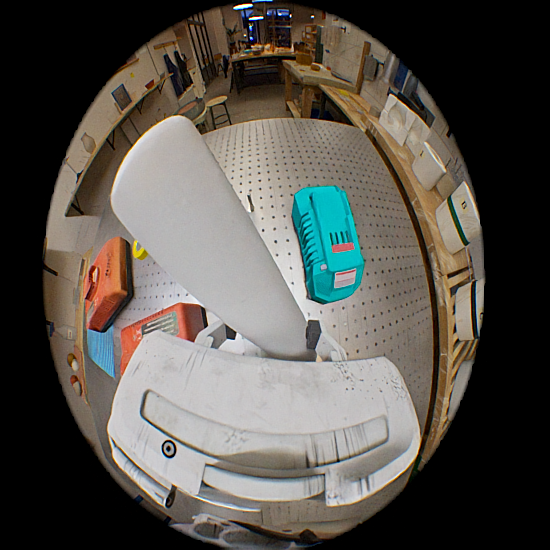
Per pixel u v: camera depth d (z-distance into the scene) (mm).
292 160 344
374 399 55
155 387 55
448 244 185
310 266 219
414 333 211
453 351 129
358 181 316
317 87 806
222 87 2517
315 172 329
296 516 122
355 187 311
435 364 195
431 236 218
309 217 218
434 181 198
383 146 336
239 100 2015
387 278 251
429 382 164
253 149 368
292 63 899
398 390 52
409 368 194
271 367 78
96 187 544
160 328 184
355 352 227
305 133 381
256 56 1308
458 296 147
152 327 185
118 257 266
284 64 1028
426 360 185
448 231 173
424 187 249
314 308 254
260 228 300
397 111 239
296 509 133
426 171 208
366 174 322
